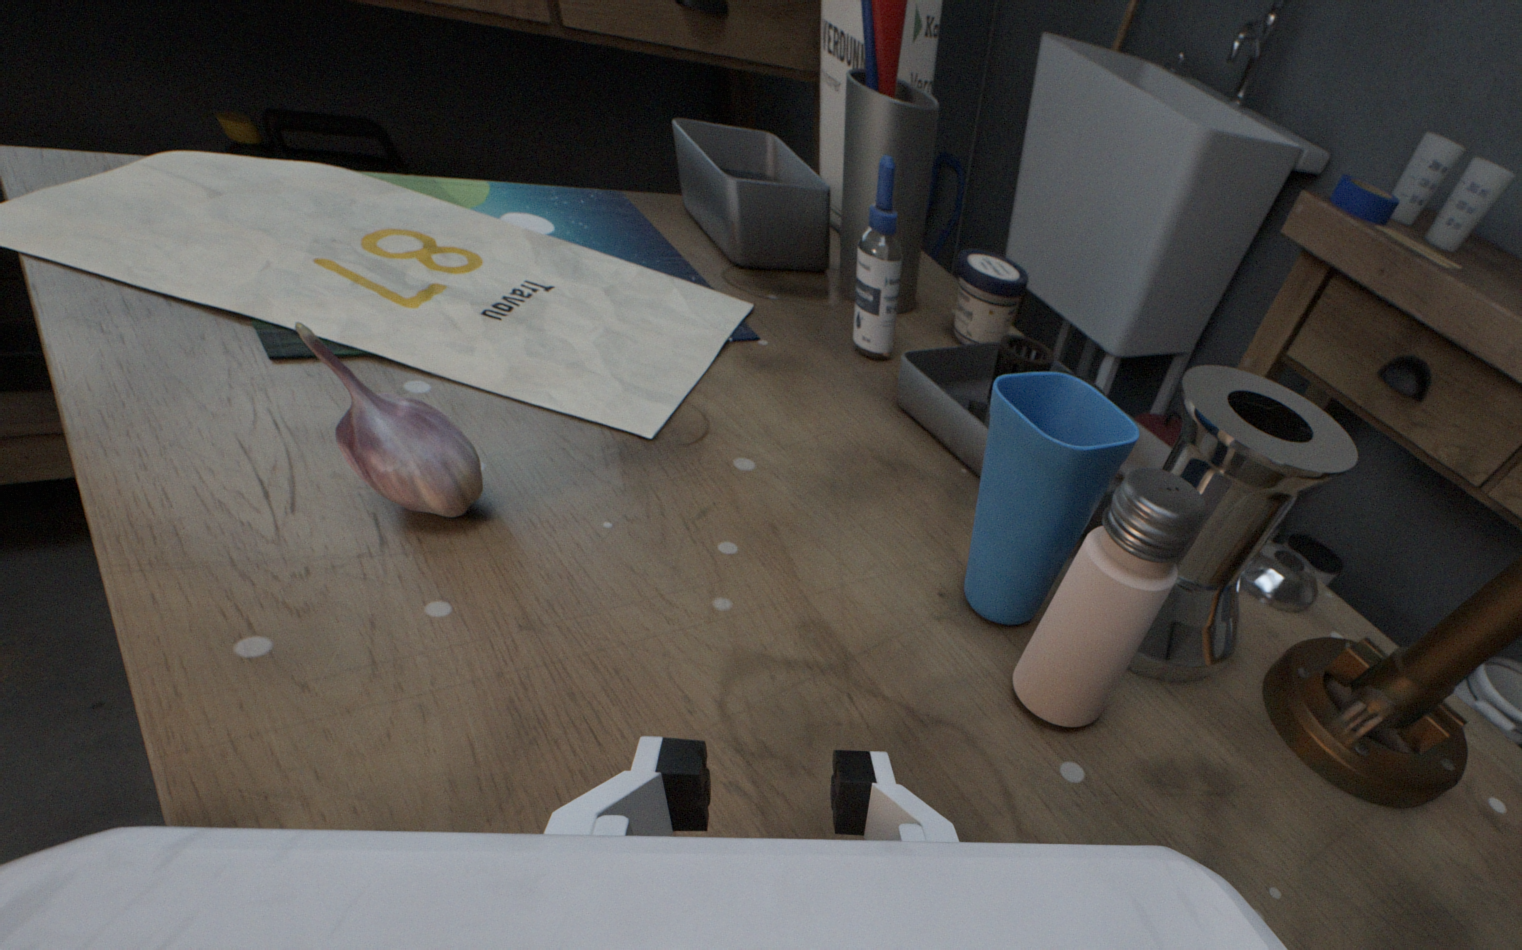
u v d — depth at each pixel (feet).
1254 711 1.100
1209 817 0.943
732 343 1.340
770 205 1.455
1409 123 3.587
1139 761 0.970
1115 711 1.016
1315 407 0.913
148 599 0.730
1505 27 3.180
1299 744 1.052
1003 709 0.960
